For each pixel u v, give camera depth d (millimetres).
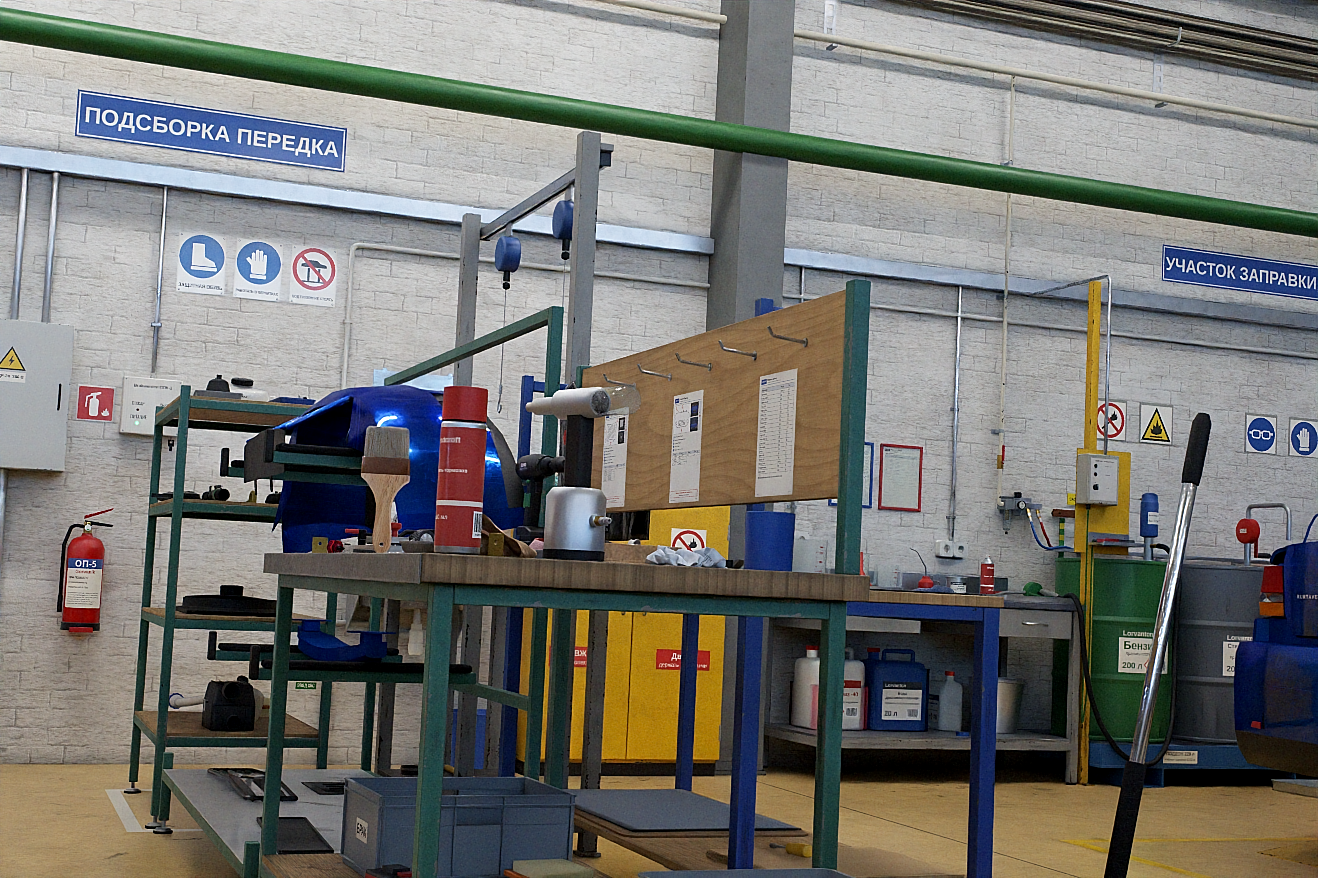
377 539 2964
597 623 5369
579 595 2465
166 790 5408
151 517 6376
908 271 8640
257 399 6156
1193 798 7791
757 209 8021
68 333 7034
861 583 2608
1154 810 7253
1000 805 7156
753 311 7985
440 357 5052
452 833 3320
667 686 7612
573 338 5242
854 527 2637
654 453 3424
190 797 4784
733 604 2554
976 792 3650
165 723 5523
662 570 2488
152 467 6387
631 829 4195
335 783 5176
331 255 7611
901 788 7604
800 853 3766
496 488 4100
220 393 5765
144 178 7276
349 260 7621
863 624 7721
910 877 3662
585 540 2494
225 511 5628
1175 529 3503
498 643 6391
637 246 8143
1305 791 8134
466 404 2442
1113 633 8309
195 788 4979
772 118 8076
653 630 7602
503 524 4076
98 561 7037
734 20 8213
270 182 7472
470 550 2433
